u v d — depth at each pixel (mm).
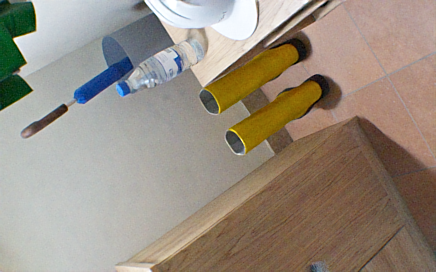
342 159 1505
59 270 1516
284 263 1356
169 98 1789
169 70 1142
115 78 1447
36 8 1163
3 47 905
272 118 1504
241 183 1708
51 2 1188
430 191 1493
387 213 1529
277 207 1385
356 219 1479
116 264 1562
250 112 1889
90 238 1577
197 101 1828
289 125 1905
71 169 1602
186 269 1249
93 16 1484
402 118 1442
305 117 1804
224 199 1601
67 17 1354
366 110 1545
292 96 1563
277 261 1349
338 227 1448
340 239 1442
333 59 1546
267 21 958
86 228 1579
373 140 1587
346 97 1587
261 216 1361
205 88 1472
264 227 1357
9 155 1533
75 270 1535
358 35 1416
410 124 1428
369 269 1459
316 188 1447
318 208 1435
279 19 928
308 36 1580
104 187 1632
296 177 1429
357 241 1463
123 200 1646
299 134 1884
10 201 1504
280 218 1381
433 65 1261
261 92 1926
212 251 1286
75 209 1579
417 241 1595
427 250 1605
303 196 1425
